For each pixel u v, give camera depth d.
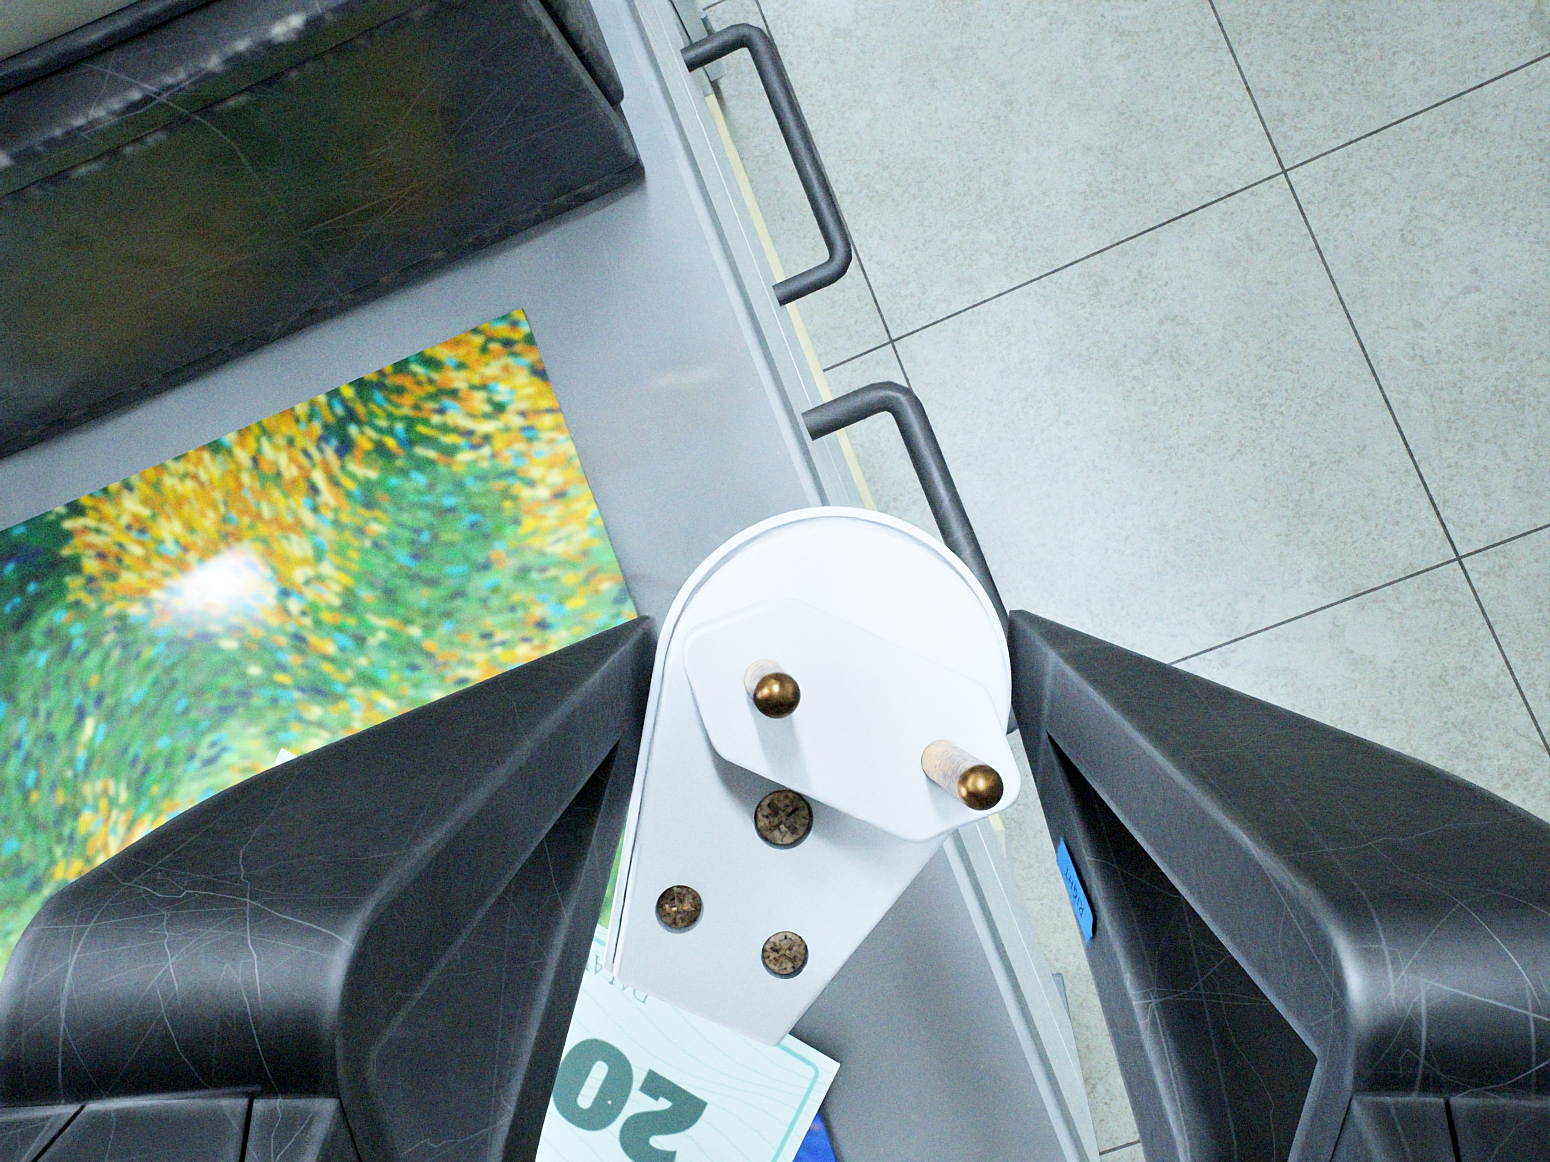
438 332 0.321
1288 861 0.078
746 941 0.132
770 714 0.102
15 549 0.334
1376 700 1.154
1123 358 1.208
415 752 0.099
